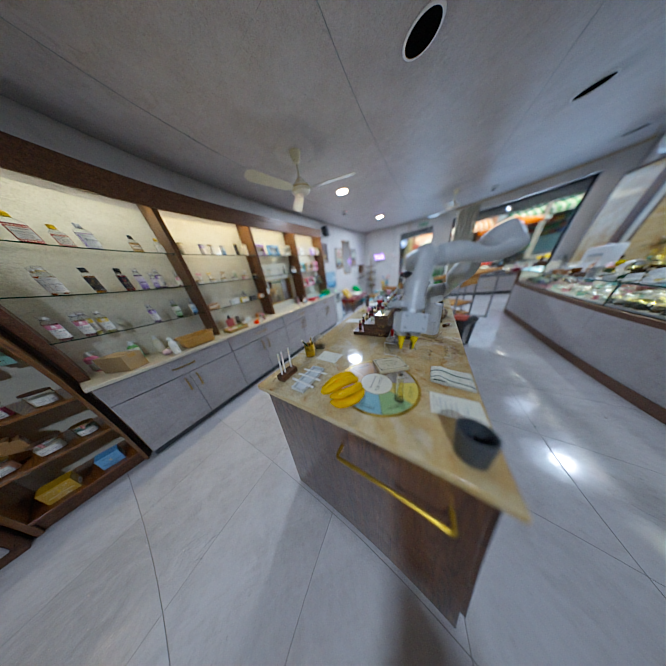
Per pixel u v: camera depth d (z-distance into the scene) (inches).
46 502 50.10
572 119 88.96
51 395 47.02
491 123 73.39
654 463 45.98
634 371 59.41
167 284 68.77
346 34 39.17
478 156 94.67
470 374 27.83
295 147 62.64
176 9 34.99
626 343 61.85
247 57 39.99
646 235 119.80
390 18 38.84
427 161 87.06
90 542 45.39
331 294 151.22
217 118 50.59
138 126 52.67
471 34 45.01
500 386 68.47
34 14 37.19
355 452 25.07
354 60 42.89
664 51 71.39
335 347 43.87
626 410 57.23
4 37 40.25
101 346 58.18
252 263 94.24
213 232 80.55
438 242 212.63
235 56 39.76
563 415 56.22
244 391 87.04
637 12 55.50
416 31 41.31
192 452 59.90
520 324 114.35
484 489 15.03
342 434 24.93
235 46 38.57
